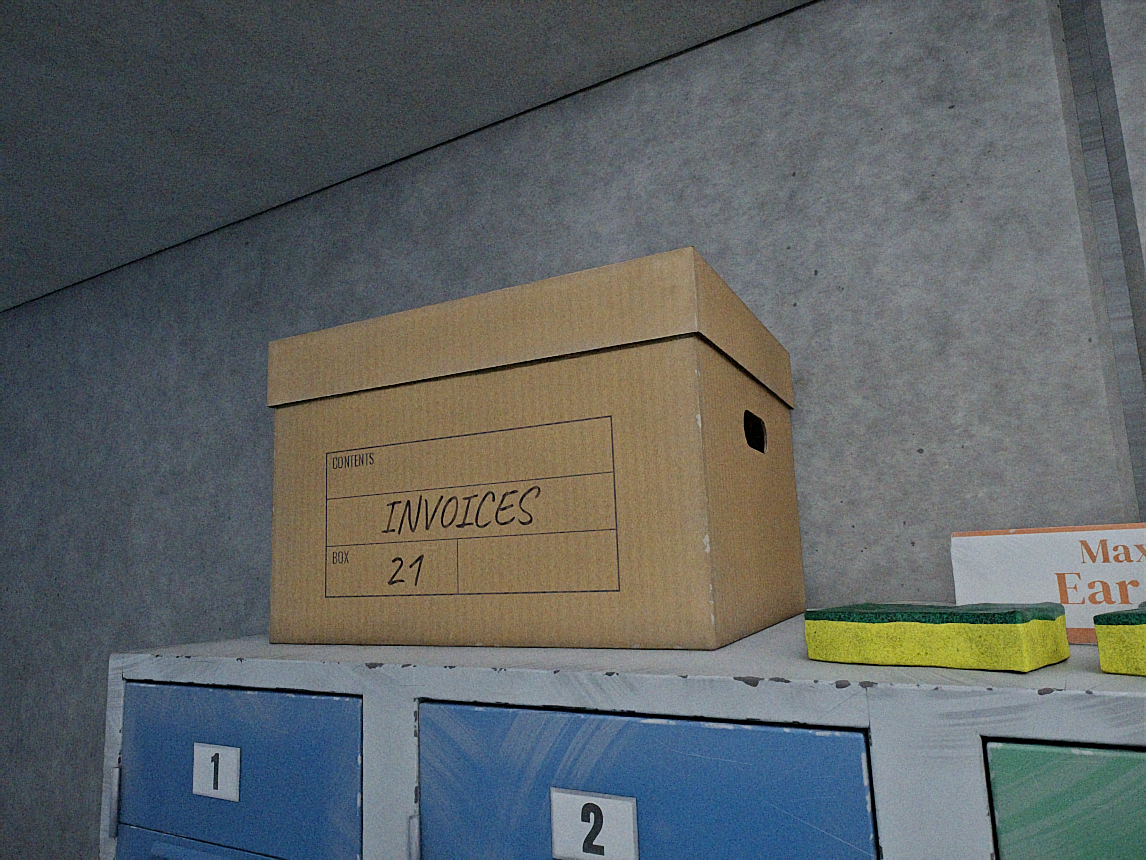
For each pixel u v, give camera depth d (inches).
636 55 36.73
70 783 54.76
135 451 55.54
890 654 14.83
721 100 35.51
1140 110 27.28
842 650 15.40
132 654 23.70
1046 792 11.77
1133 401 26.82
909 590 29.19
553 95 39.61
